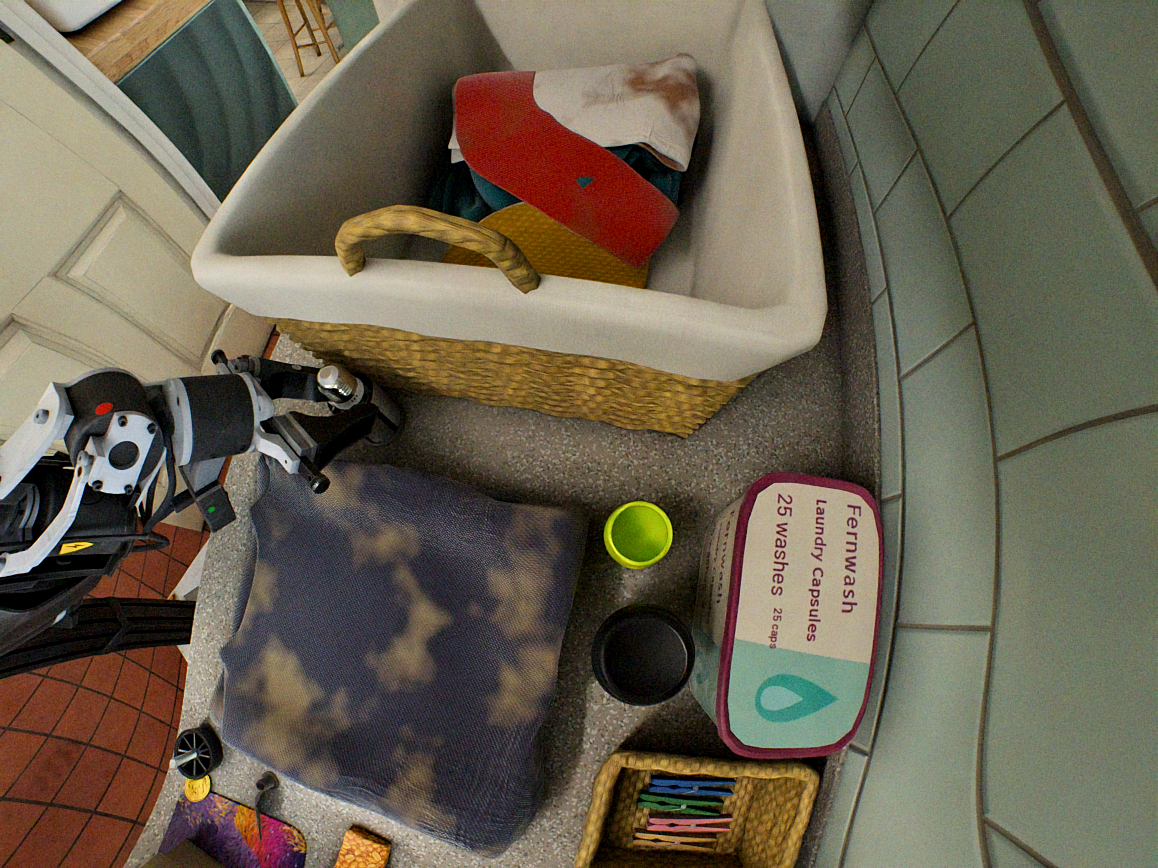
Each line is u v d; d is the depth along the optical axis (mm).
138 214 788
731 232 330
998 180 205
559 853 302
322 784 271
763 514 282
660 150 387
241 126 1075
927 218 292
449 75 439
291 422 275
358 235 170
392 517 354
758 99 290
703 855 294
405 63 352
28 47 624
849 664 252
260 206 252
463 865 296
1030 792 138
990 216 214
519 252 181
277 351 443
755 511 283
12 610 173
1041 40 189
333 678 330
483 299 206
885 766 225
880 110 355
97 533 192
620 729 338
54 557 191
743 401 423
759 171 278
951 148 249
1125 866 118
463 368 327
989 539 202
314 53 2236
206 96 915
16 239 609
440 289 205
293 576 362
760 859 267
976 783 157
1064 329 161
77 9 713
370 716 318
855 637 257
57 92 627
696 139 451
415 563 356
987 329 224
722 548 317
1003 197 202
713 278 365
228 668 329
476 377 344
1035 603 157
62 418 150
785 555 274
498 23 433
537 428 415
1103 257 147
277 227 275
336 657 336
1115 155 150
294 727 301
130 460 186
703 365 237
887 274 362
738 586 269
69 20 706
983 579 199
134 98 772
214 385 235
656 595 371
